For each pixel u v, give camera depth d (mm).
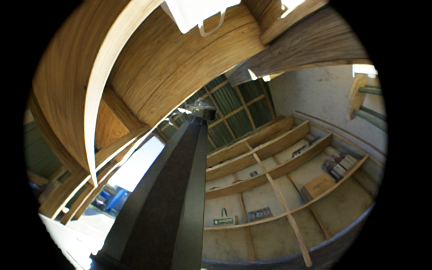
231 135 2076
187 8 76
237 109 1751
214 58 320
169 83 388
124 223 103
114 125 397
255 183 866
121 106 413
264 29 203
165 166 279
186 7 73
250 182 847
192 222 147
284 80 852
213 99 1743
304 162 673
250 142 1366
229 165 1209
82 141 66
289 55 203
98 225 418
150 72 351
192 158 340
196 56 317
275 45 226
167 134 2285
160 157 312
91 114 53
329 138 476
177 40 271
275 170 728
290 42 158
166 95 423
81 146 73
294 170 759
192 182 244
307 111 729
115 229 84
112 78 341
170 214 153
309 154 603
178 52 305
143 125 492
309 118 738
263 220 446
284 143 955
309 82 514
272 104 1490
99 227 392
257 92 1545
